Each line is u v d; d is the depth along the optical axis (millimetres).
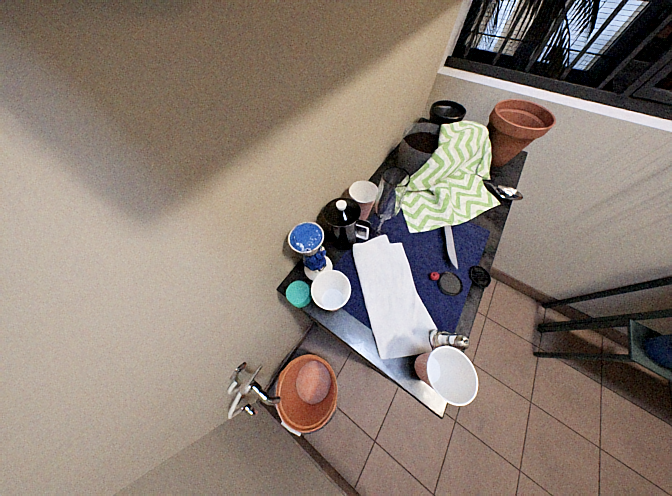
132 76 129
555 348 1101
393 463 884
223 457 557
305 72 241
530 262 1068
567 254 922
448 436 927
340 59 279
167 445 421
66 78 110
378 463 885
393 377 387
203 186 206
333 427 947
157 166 165
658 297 832
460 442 916
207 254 255
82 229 146
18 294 135
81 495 281
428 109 820
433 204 591
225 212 245
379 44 339
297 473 707
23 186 116
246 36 171
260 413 873
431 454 898
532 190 815
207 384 434
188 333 300
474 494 836
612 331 1072
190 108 164
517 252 1070
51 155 119
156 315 236
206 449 542
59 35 102
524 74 644
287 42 204
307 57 233
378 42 333
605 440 915
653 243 715
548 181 762
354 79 329
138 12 119
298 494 627
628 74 644
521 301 1230
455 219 549
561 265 978
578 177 703
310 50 231
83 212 142
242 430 703
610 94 577
